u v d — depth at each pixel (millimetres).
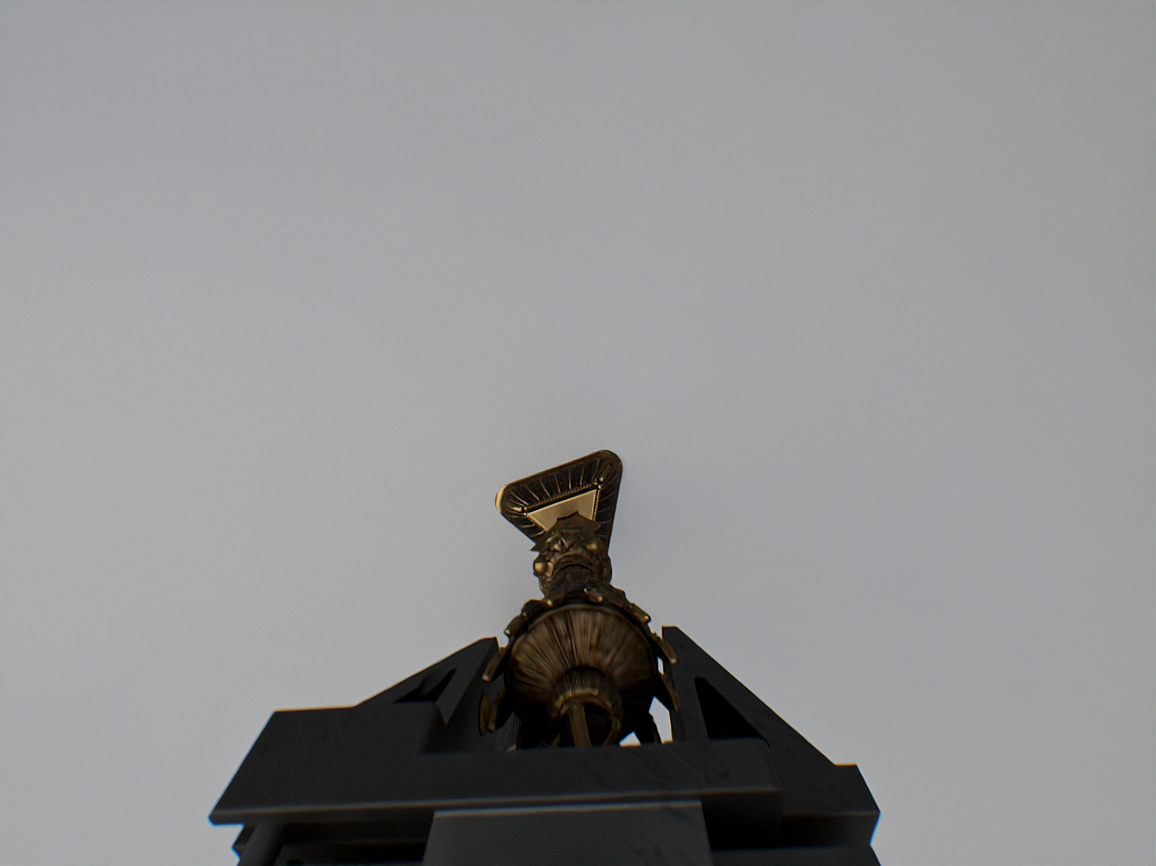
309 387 305
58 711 304
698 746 71
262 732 80
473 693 103
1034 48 316
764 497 315
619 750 71
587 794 66
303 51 302
